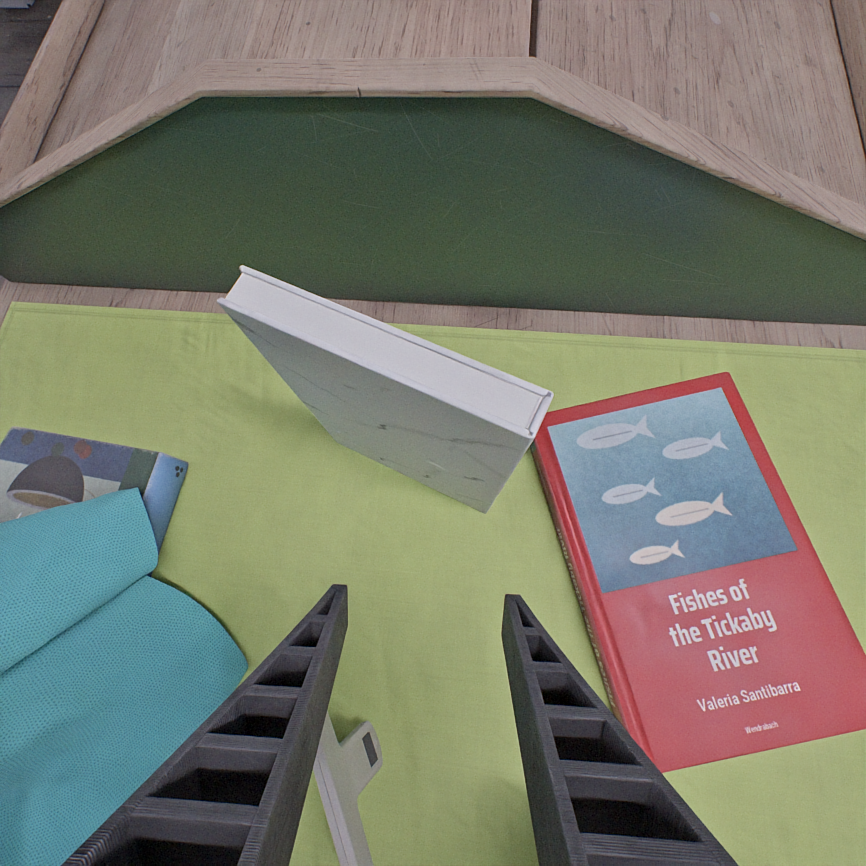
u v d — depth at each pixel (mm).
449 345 403
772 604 303
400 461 321
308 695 90
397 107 243
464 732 314
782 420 360
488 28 267
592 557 321
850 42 420
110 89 424
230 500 377
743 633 299
